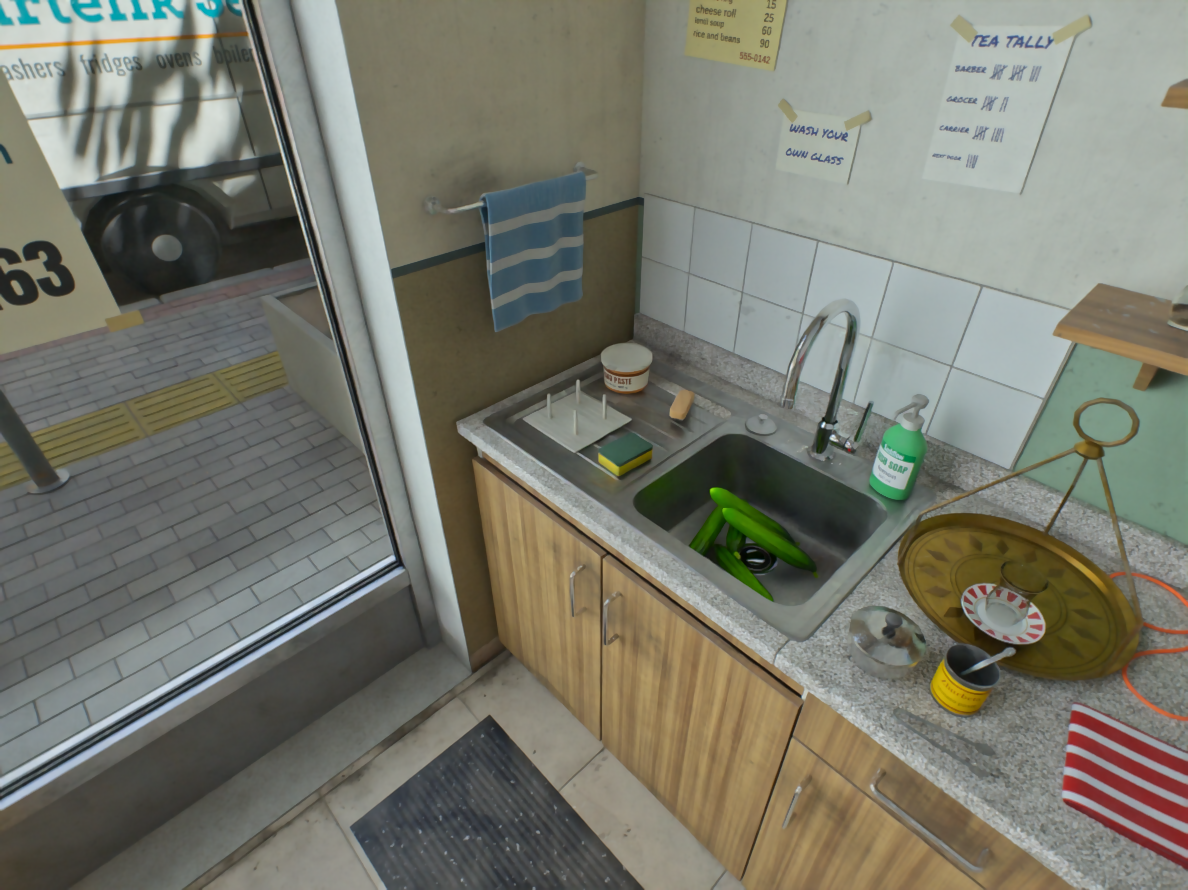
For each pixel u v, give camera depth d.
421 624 1.874
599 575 1.245
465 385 1.380
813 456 1.270
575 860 1.483
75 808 1.365
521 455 1.287
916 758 0.798
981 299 1.050
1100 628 0.945
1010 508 1.149
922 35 0.963
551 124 1.244
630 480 1.230
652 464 1.269
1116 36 0.814
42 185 0.916
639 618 1.201
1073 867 0.696
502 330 1.385
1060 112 0.885
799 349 0.999
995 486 1.152
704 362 1.543
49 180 0.919
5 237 0.913
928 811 0.852
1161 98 0.808
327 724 1.753
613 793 1.607
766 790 1.129
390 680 1.861
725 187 1.321
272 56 1.014
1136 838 0.713
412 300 1.198
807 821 1.076
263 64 1.033
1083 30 0.834
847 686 0.872
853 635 0.869
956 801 0.807
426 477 1.460
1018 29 0.878
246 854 1.499
